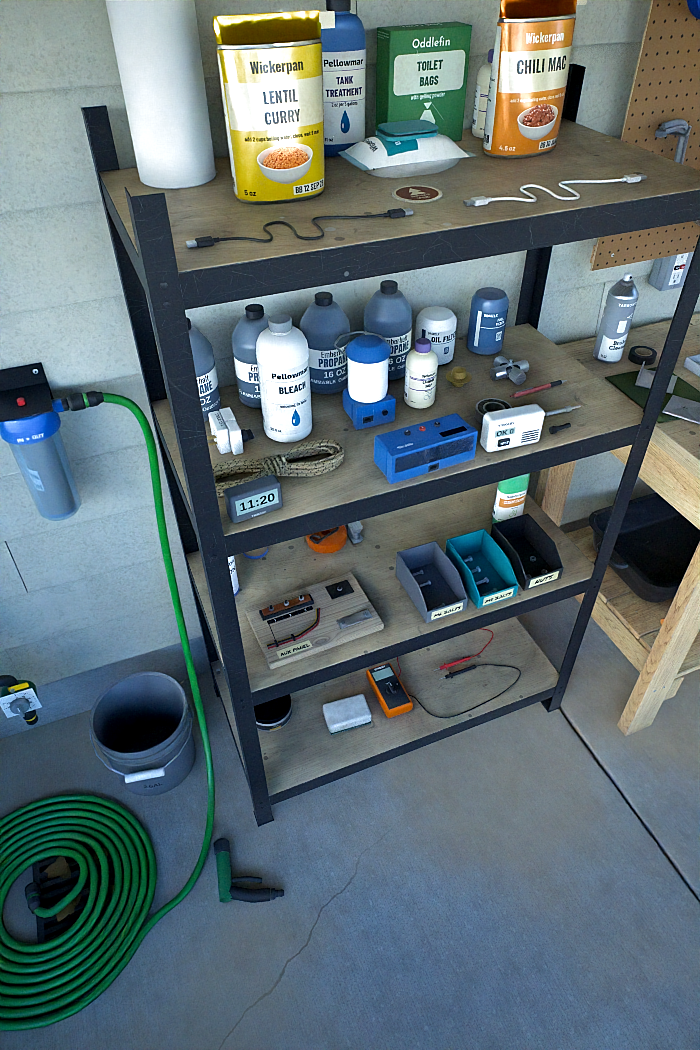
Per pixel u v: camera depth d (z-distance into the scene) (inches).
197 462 40.10
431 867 66.95
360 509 47.70
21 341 50.95
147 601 71.30
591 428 53.16
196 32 38.61
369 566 66.15
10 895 65.19
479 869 66.80
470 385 57.74
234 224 37.71
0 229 46.11
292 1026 57.67
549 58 43.60
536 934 62.66
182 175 41.69
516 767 74.49
